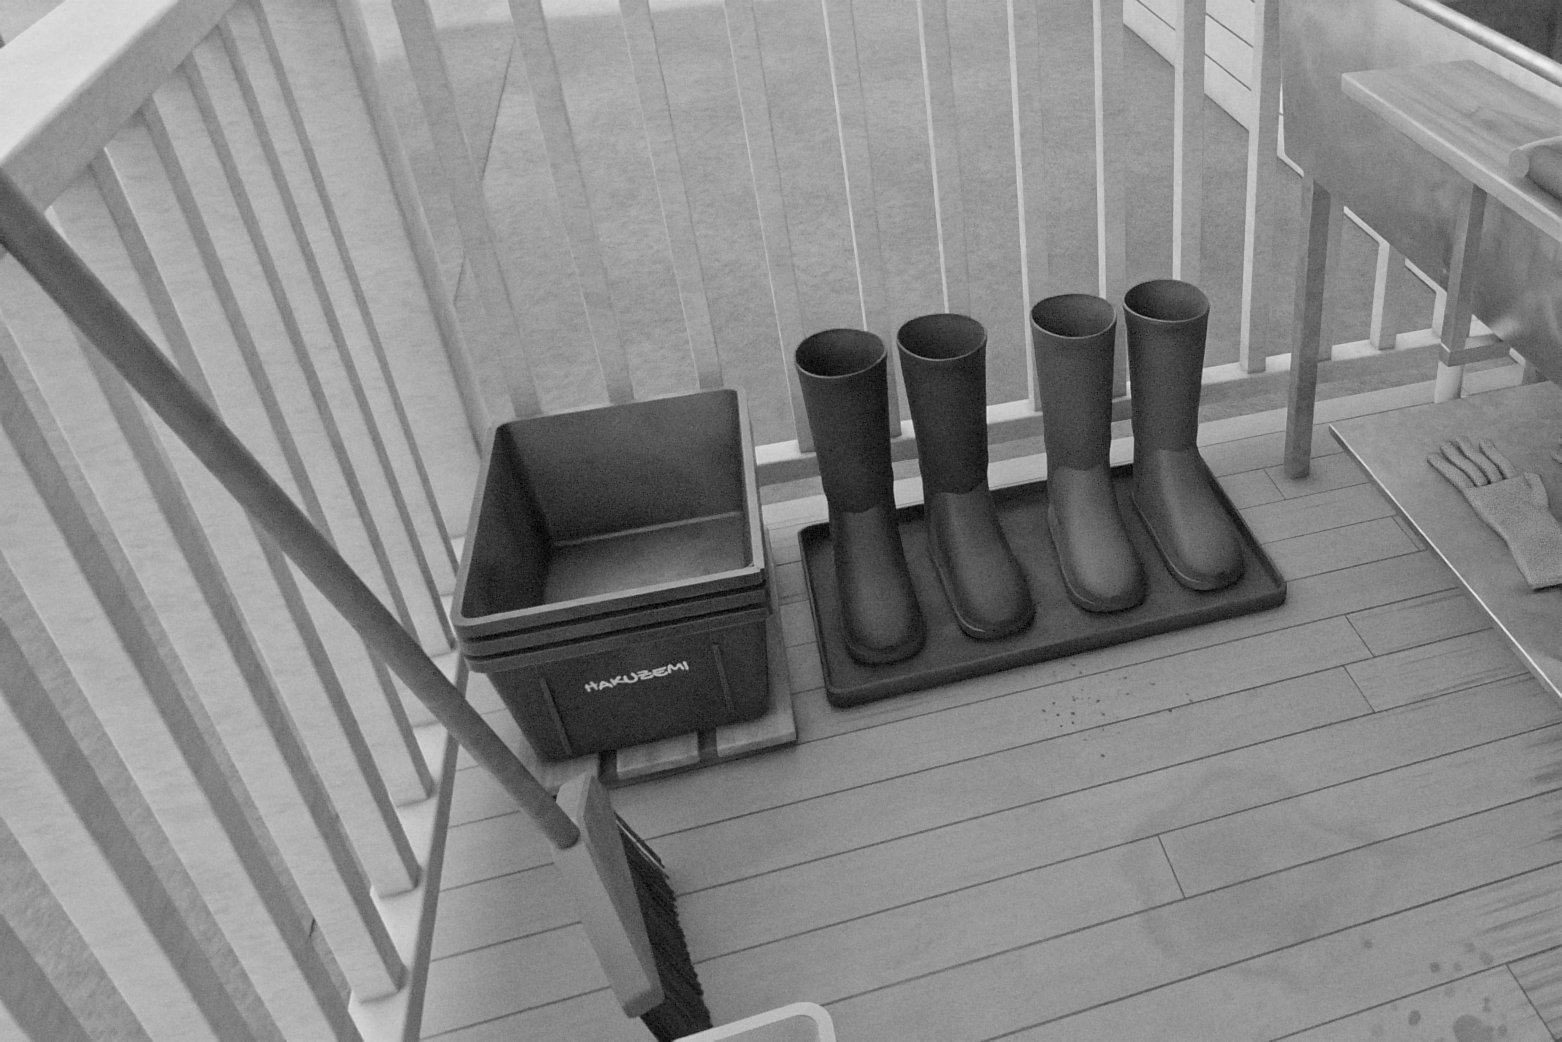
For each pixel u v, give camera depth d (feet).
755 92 5.272
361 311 4.644
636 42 5.032
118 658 2.630
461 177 5.069
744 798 4.955
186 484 3.249
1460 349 4.496
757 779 5.034
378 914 3.746
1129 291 5.974
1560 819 4.875
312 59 4.594
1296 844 4.777
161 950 2.561
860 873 4.667
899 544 5.831
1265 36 5.879
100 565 2.586
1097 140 5.950
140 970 2.568
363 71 4.736
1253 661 5.591
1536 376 6.938
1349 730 5.253
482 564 4.837
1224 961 4.369
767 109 5.321
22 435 2.398
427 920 4.068
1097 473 6.024
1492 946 4.419
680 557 5.714
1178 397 5.956
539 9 4.866
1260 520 6.436
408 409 5.324
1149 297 6.087
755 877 4.652
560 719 4.812
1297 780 5.033
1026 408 6.510
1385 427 6.095
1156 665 5.569
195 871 2.935
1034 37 5.534
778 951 4.400
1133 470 6.358
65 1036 2.204
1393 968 4.348
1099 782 5.023
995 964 4.359
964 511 5.851
